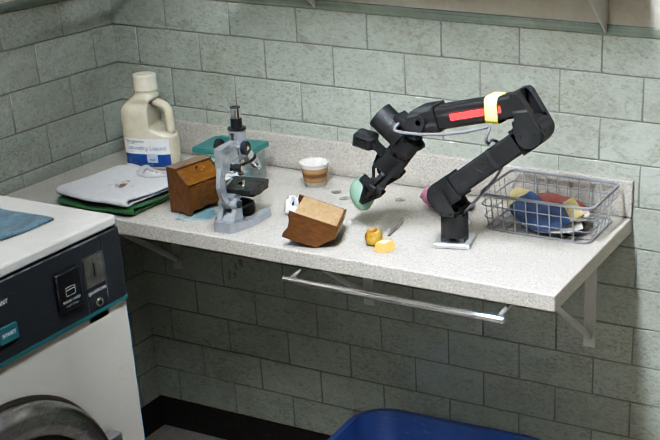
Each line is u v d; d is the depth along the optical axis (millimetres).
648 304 2791
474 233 2587
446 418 3153
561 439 3029
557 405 2997
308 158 2935
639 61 2586
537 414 3031
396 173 2546
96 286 2146
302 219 2504
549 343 2940
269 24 2930
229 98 3059
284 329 3266
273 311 3258
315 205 2574
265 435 3435
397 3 2774
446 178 2480
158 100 2982
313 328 3224
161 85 3131
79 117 3063
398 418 3130
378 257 2481
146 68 3131
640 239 2739
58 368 2093
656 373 2850
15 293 1967
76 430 2099
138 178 2864
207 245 2608
